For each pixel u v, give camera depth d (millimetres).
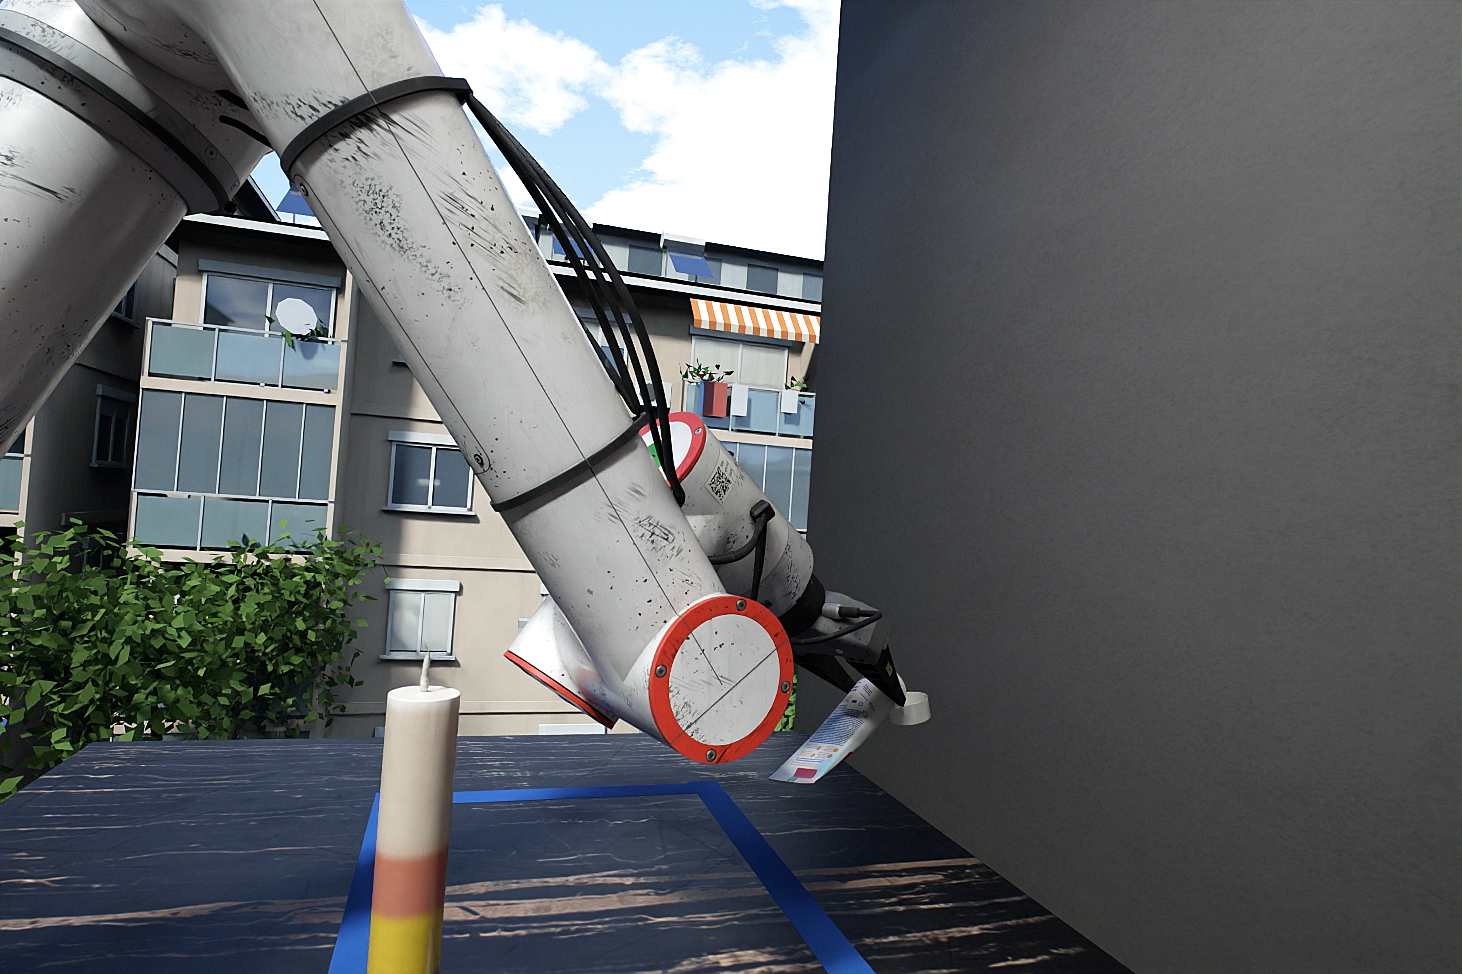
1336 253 581
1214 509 660
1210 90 693
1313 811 568
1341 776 552
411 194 330
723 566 544
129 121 382
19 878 619
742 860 738
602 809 837
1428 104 530
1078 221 837
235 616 14353
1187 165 711
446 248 337
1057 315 857
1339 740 554
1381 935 521
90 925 563
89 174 381
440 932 275
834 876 718
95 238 389
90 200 383
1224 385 660
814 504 1418
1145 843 701
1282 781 590
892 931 629
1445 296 513
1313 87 606
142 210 404
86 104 375
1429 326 520
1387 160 552
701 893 670
